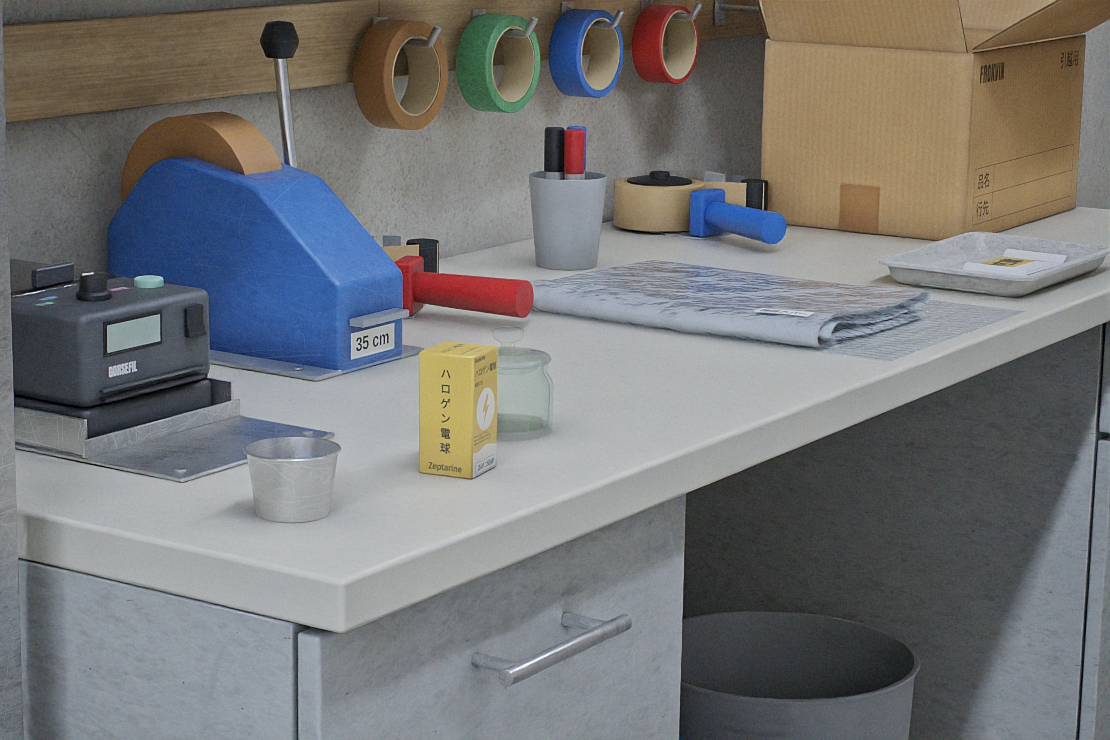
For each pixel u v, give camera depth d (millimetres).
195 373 1884
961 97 2776
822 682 2781
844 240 2819
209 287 2138
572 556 1768
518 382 2062
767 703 2501
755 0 3119
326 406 1965
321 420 1918
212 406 1886
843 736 2525
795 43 2875
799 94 2883
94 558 1624
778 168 2914
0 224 1537
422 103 2500
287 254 2084
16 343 1816
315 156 2468
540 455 1821
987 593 2774
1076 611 2719
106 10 2197
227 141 2127
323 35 2413
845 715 2519
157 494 1697
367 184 2545
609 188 2937
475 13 2614
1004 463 2737
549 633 1756
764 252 2728
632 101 2955
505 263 2631
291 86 2382
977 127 2796
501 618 1701
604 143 2915
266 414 1934
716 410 1974
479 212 2719
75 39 2133
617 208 2858
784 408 1985
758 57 3198
